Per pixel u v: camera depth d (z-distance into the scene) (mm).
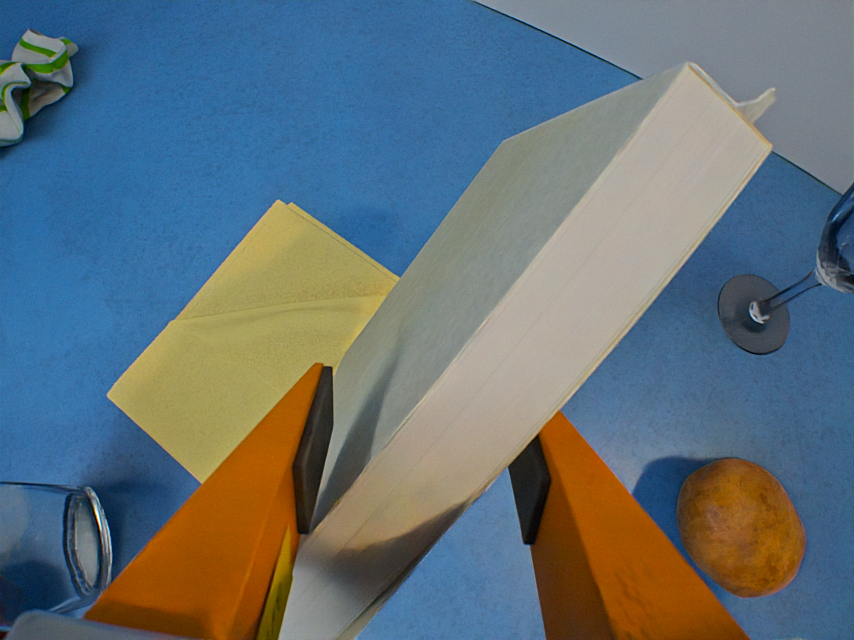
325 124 429
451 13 473
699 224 74
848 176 403
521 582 326
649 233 75
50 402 355
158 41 460
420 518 90
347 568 94
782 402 364
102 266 388
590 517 71
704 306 387
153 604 53
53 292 380
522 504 93
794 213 415
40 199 406
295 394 98
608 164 72
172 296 381
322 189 410
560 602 72
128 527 330
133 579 55
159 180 411
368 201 408
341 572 94
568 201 79
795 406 363
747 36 359
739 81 397
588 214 75
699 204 73
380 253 394
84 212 402
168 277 386
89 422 351
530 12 456
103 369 363
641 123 70
